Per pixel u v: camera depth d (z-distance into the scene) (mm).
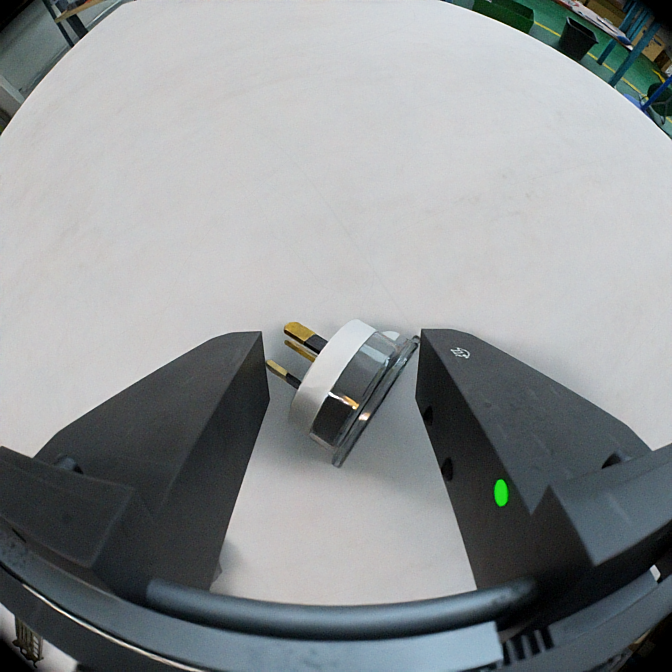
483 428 51
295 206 128
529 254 122
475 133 131
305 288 123
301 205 128
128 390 64
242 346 88
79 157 141
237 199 129
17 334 127
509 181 127
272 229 127
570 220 124
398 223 125
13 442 118
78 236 132
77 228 133
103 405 58
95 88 153
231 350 86
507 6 1127
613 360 114
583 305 118
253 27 151
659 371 111
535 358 116
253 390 88
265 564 109
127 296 126
